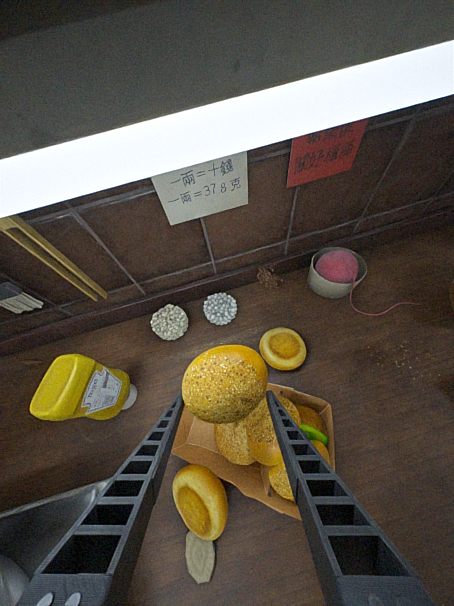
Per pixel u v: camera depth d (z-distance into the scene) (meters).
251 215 0.308
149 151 0.060
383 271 0.403
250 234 0.339
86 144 0.057
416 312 0.347
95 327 0.413
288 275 0.431
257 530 0.231
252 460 0.249
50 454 0.304
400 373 0.299
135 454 0.111
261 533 0.230
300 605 0.199
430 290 0.366
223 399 0.141
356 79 0.060
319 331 0.353
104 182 0.065
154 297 0.385
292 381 0.314
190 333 0.386
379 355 0.317
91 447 0.302
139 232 0.283
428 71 0.062
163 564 0.227
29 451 0.310
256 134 0.064
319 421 0.231
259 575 0.213
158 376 0.348
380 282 0.390
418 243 0.430
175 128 0.058
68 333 0.406
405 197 0.362
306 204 0.318
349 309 0.368
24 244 0.214
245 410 0.152
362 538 0.074
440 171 0.334
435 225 0.431
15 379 0.383
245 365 0.147
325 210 0.339
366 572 0.077
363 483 0.241
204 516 0.214
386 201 0.358
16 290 0.262
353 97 0.062
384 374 0.302
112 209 0.248
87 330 0.415
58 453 0.303
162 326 0.366
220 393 0.140
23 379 0.381
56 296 0.340
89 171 0.060
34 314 0.364
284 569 0.213
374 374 0.303
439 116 0.259
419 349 0.314
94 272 0.319
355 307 0.368
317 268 0.373
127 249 0.300
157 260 0.333
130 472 0.107
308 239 0.387
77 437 0.312
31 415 0.341
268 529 0.231
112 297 0.378
